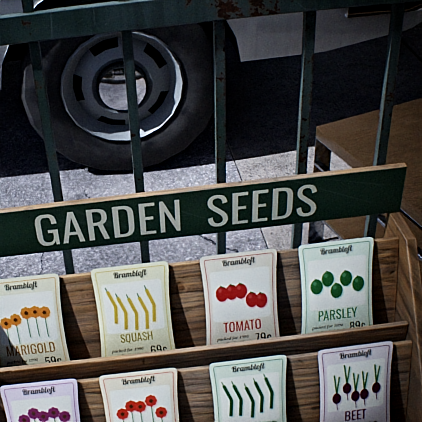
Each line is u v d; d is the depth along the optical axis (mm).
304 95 1045
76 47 2554
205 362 786
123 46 992
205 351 777
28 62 2578
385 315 806
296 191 771
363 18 2535
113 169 2843
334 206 785
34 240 794
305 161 1110
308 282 782
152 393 773
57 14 956
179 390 779
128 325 794
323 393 776
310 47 1003
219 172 1116
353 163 2003
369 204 785
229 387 772
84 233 791
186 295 793
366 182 768
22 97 2672
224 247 1200
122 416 781
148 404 777
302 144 1093
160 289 784
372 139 2054
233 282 781
